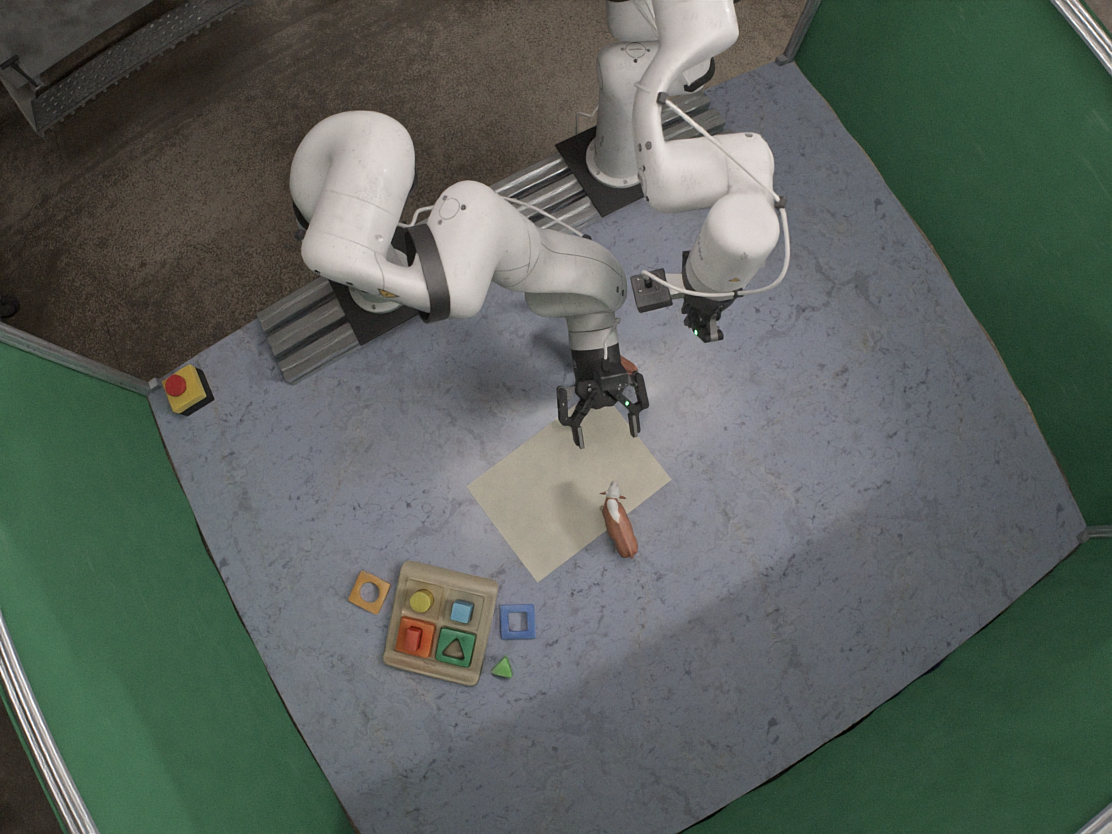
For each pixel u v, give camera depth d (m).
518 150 2.175
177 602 0.939
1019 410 1.176
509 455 1.161
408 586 1.104
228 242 2.121
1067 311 0.973
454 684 1.093
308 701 1.085
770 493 1.150
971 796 0.702
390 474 1.155
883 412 1.175
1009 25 0.785
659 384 1.183
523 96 2.213
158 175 2.172
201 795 0.734
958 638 1.102
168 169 2.176
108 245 2.126
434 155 2.172
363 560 1.129
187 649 0.901
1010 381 1.187
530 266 0.743
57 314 2.081
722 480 1.154
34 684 0.570
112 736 0.641
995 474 1.155
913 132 1.106
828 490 1.151
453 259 0.644
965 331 1.204
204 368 1.188
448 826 1.048
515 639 1.107
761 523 1.141
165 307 2.082
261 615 1.111
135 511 0.953
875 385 1.184
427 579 1.105
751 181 0.631
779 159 1.263
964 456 1.161
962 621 1.108
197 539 1.119
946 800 0.726
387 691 1.090
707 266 0.678
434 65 2.239
